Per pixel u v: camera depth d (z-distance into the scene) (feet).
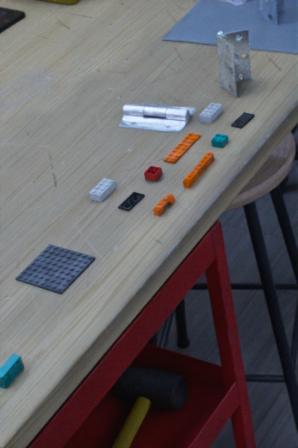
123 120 4.481
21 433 3.149
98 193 4.010
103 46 5.105
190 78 4.697
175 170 4.113
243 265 8.047
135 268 3.657
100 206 3.999
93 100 4.681
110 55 5.013
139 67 4.863
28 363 3.352
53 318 3.512
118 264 3.691
